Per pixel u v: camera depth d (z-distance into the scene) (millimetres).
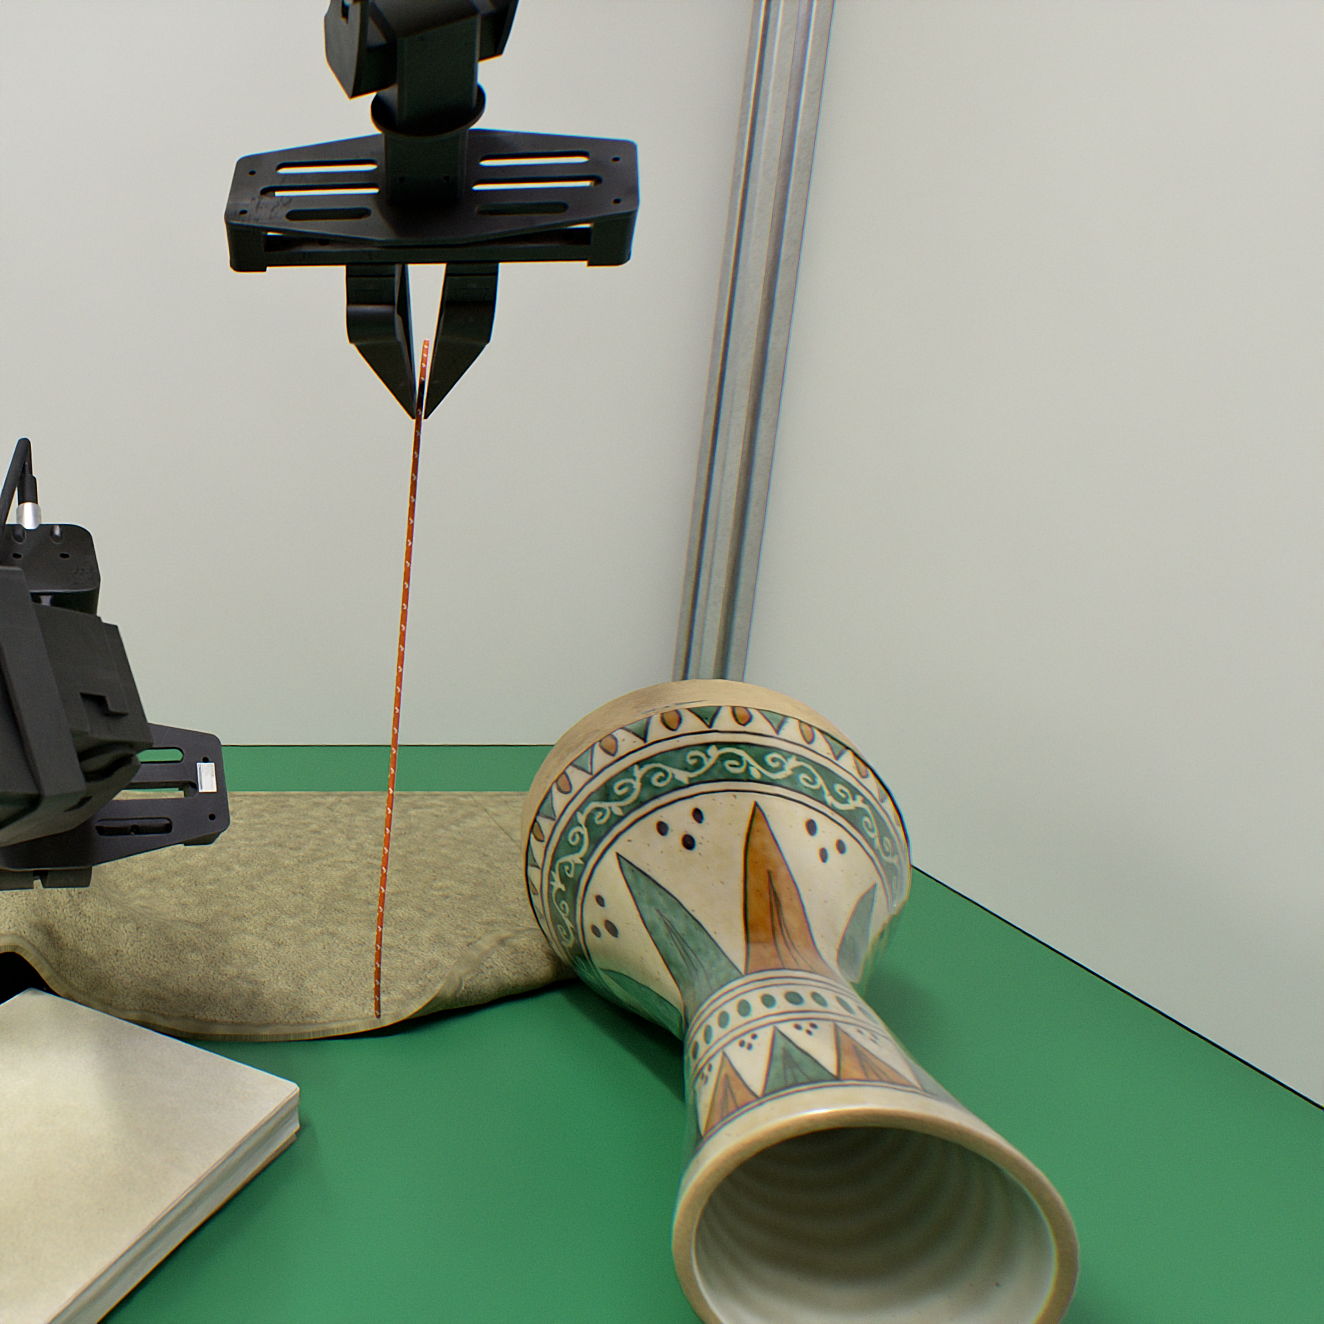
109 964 648
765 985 462
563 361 1010
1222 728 621
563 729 1081
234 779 984
